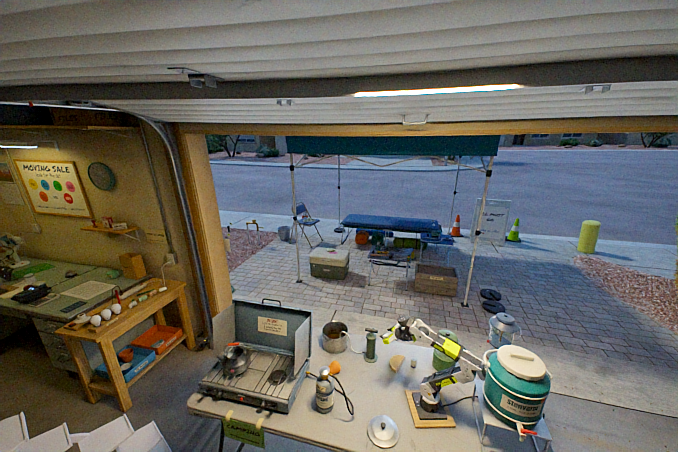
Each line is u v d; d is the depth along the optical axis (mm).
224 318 1717
